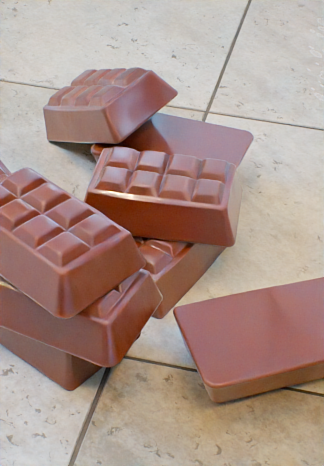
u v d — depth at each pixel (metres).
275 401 0.997
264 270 1.142
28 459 0.936
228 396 0.971
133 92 1.205
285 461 0.942
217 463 0.938
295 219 1.213
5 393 0.995
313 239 1.186
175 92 1.230
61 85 1.426
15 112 1.371
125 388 1.004
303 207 1.231
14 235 0.951
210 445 0.954
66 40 1.522
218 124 1.363
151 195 1.086
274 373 0.958
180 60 1.487
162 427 0.968
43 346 1.003
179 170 1.111
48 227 0.948
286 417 0.982
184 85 1.435
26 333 0.978
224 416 0.981
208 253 1.135
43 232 0.943
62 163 1.286
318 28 1.573
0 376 1.012
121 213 1.093
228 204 1.084
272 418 0.980
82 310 0.950
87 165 1.284
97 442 0.953
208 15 1.594
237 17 1.592
